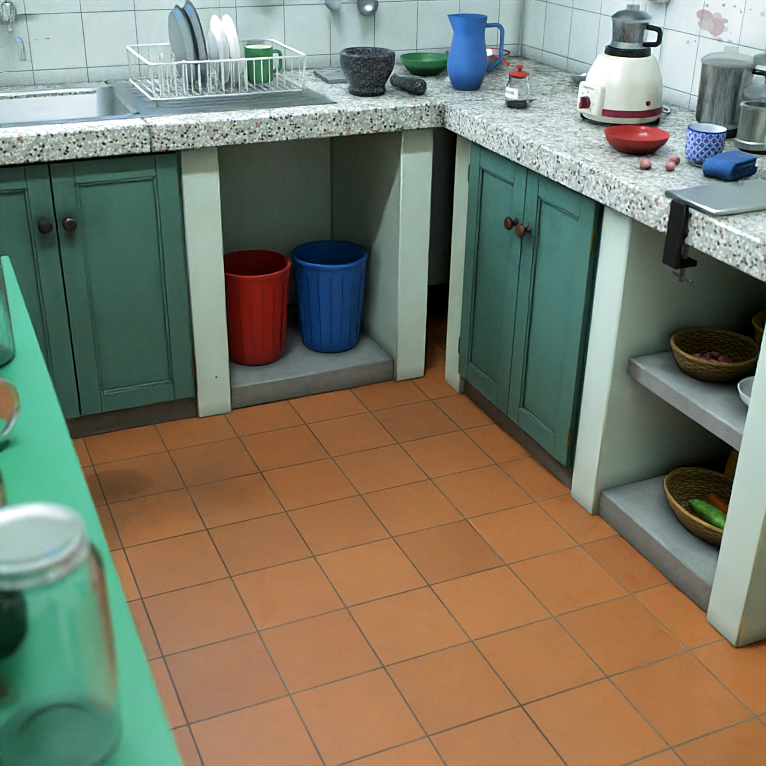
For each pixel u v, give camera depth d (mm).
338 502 2606
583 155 2334
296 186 3400
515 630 2184
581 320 2437
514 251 2668
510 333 2760
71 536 787
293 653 2108
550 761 1867
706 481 2507
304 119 2682
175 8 2731
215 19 2773
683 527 2404
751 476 2012
